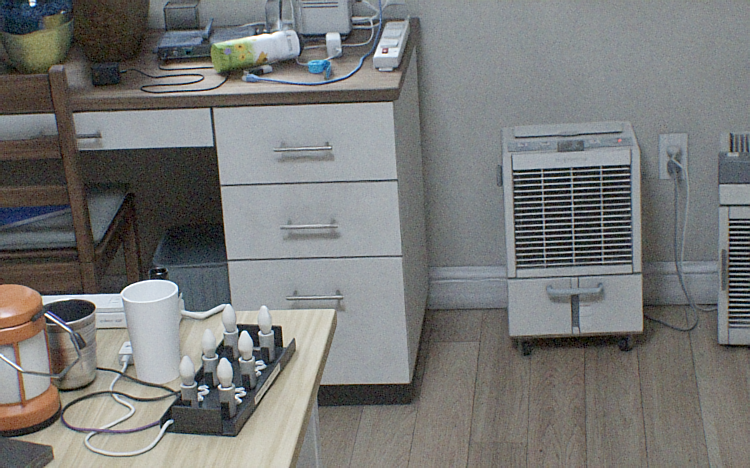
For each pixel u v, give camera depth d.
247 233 3.921
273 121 3.826
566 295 4.207
